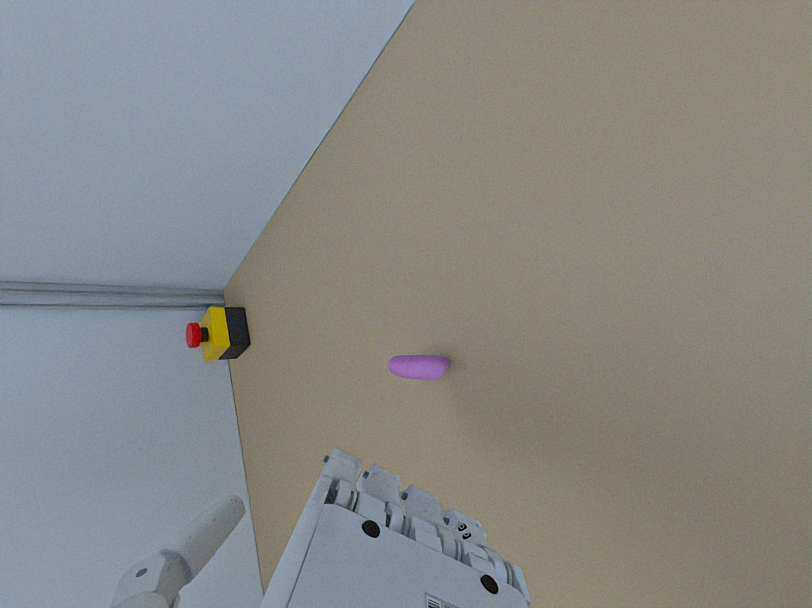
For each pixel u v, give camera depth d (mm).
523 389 266
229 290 694
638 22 215
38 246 483
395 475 178
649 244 211
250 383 621
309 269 483
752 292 180
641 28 214
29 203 421
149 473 557
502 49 279
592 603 232
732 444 185
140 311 640
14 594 434
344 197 427
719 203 189
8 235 453
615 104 224
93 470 520
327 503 124
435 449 326
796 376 169
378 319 382
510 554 273
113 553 499
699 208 195
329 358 448
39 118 343
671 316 203
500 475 279
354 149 413
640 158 214
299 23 334
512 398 272
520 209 268
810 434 166
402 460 356
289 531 521
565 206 245
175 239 547
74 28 291
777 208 174
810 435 166
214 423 639
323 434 458
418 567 107
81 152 384
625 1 220
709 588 191
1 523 450
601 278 229
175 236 542
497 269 282
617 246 223
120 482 533
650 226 210
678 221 201
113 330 604
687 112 198
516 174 271
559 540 247
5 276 515
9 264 497
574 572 240
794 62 170
